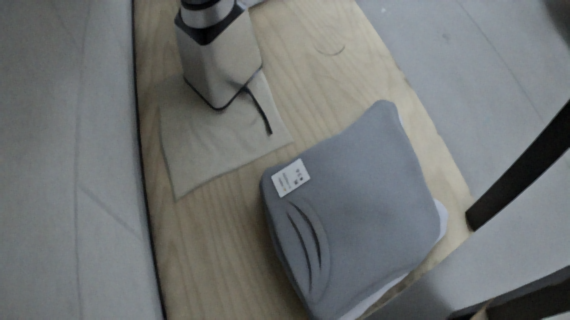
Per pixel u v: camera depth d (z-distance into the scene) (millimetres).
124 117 556
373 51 692
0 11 203
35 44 268
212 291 478
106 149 431
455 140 795
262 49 700
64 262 246
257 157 579
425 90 871
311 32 721
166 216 533
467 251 662
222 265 496
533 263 631
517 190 374
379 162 511
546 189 717
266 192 493
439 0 1066
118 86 559
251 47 606
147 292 436
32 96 250
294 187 493
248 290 478
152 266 494
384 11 1026
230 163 575
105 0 571
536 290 317
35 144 242
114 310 317
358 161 513
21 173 210
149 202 545
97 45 480
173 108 636
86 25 440
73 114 342
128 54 685
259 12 759
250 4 758
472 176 746
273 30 727
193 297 473
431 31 985
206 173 568
